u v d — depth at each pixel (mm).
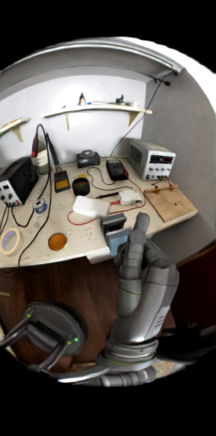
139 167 486
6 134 320
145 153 402
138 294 73
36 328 297
